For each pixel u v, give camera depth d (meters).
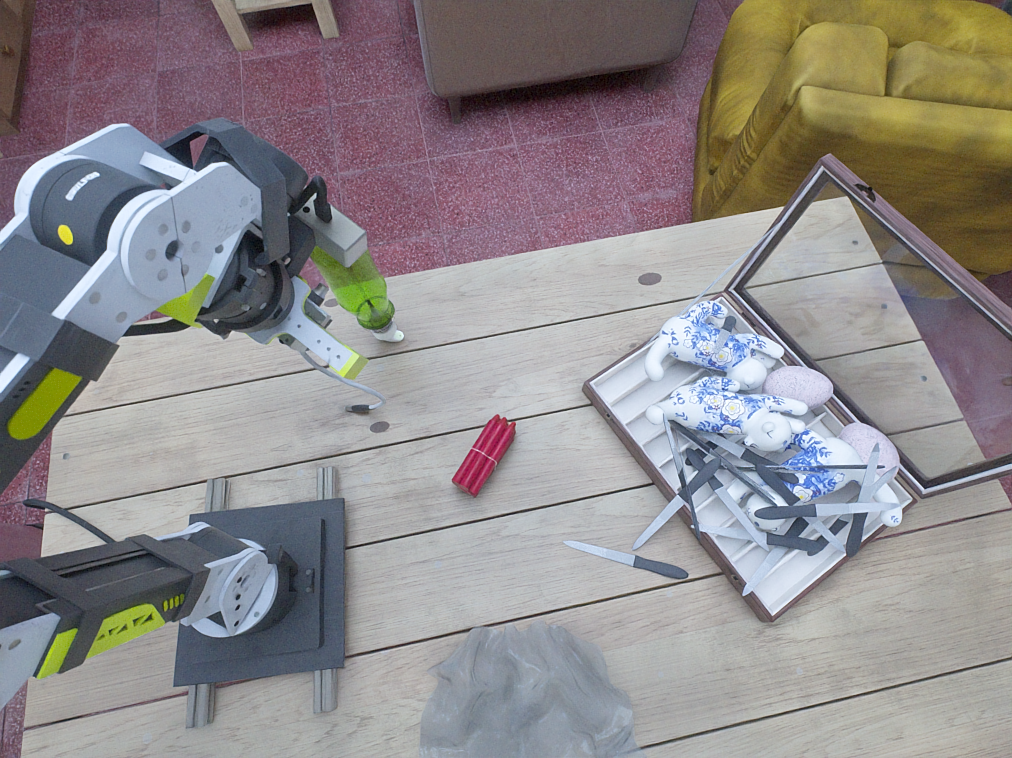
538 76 1.739
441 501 0.698
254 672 0.606
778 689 0.620
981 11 1.428
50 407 0.256
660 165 1.842
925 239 0.513
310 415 0.740
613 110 1.930
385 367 0.764
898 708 0.613
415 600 0.656
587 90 1.967
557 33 1.615
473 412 0.740
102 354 0.269
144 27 2.096
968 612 0.647
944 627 0.642
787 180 1.125
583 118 1.918
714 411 0.637
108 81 1.997
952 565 0.666
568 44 1.656
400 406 0.744
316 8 1.959
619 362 0.733
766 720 0.610
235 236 0.340
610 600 0.655
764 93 1.076
